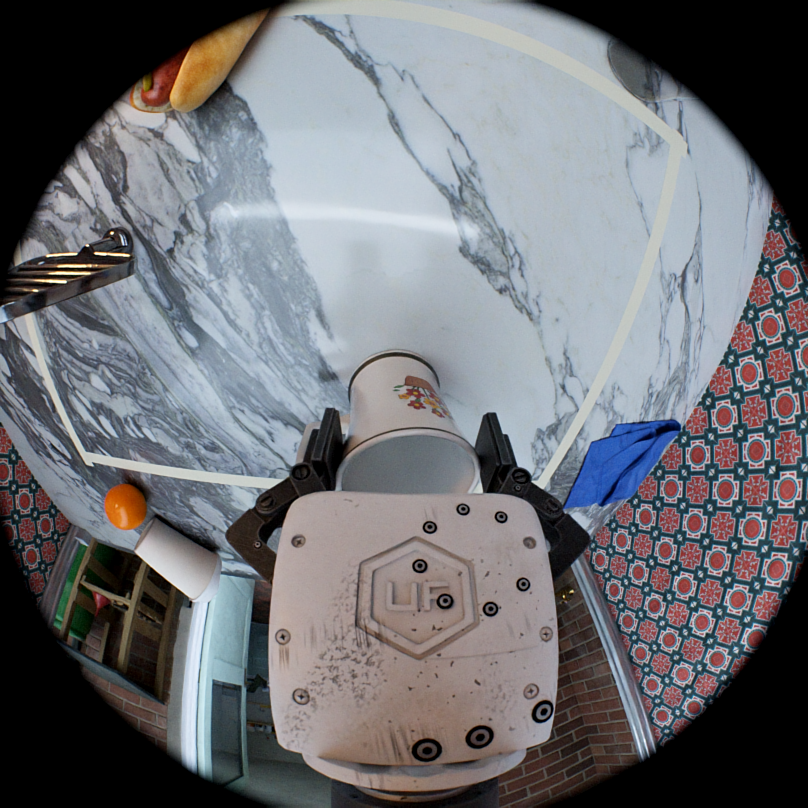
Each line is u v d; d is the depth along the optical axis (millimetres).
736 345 257
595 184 159
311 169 143
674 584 314
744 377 246
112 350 182
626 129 126
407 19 78
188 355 203
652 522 397
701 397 326
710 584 246
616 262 200
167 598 1073
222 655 1315
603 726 705
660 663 270
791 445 163
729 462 266
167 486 289
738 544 220
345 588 83
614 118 121
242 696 1353
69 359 171
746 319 233
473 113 129
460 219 176
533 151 146
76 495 285
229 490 302
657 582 350
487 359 245
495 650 69
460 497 112
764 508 192
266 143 126
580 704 925
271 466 287
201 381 219
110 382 198
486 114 129
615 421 319
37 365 158
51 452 227
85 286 81
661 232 181
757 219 152
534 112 127
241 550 108
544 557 94
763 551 175
